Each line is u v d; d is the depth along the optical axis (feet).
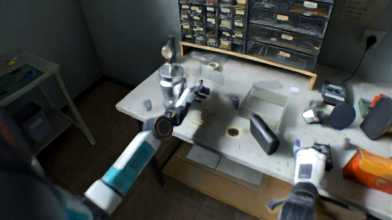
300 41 2.698
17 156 0.382
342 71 3.111
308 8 2.137
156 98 2.785
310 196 1.259
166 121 1.883
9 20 4.189
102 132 5.681
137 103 2.733
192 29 3.147
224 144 2.141
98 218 1.214
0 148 0.356
